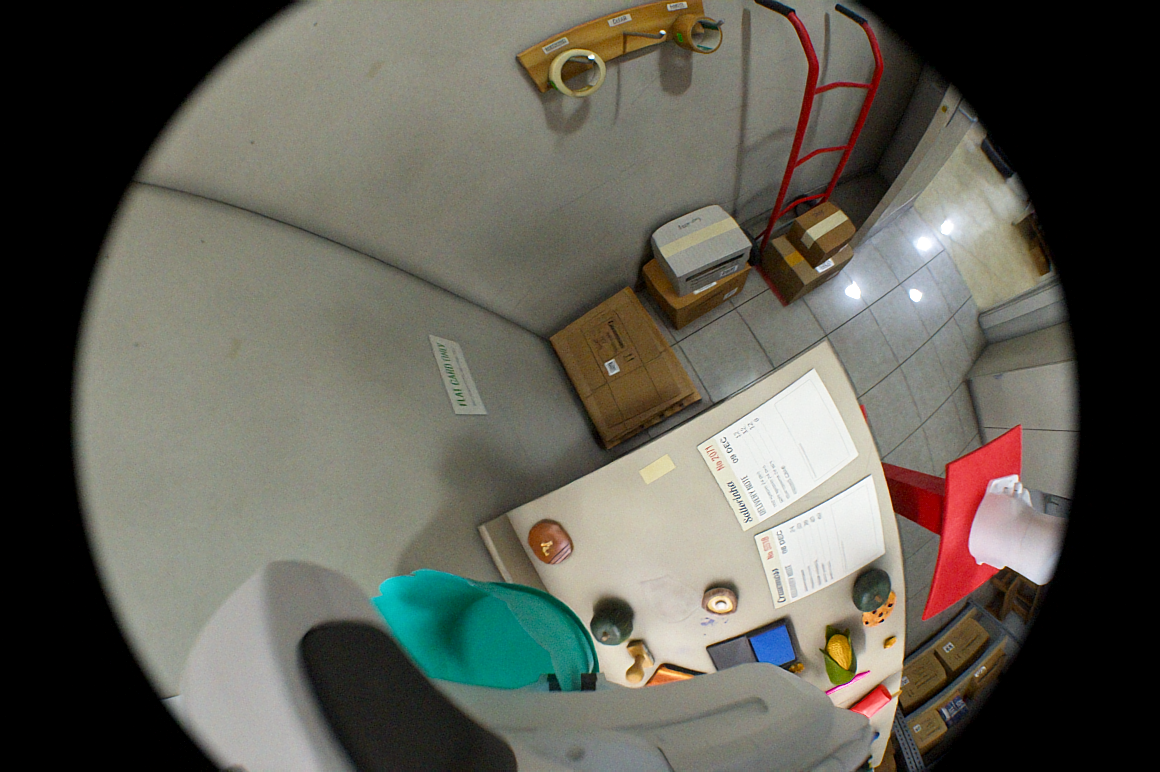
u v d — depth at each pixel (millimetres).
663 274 1018
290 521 196
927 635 493
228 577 104
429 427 464
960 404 592
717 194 787
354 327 397
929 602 182
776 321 1052
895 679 165
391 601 173
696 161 610
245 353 201
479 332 804
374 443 350
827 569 287
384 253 514
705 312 1160
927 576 613
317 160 230
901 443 790
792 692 54
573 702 81
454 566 360
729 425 360
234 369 183
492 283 821
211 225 132
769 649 300
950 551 178
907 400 774
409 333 526
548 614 186
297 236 313
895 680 163
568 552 440
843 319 916
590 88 297
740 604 340
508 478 586
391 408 407
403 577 167
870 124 350
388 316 488
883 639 213
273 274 258
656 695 82
